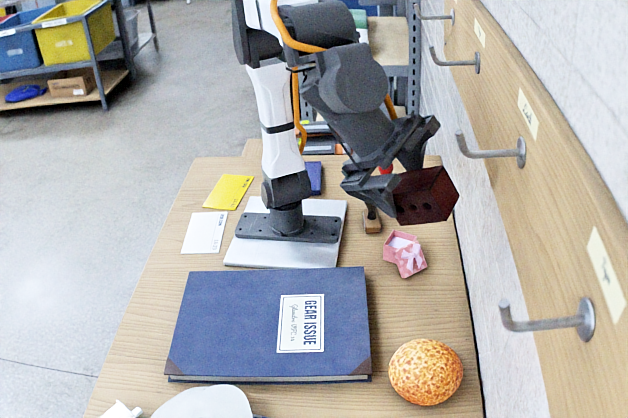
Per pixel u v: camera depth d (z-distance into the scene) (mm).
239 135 3320
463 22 777
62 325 2092
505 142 564
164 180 2966
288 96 850
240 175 1212
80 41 3530
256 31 789
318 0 607
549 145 413
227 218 1089
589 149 367
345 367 742
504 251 642
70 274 2361
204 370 753
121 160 3195
